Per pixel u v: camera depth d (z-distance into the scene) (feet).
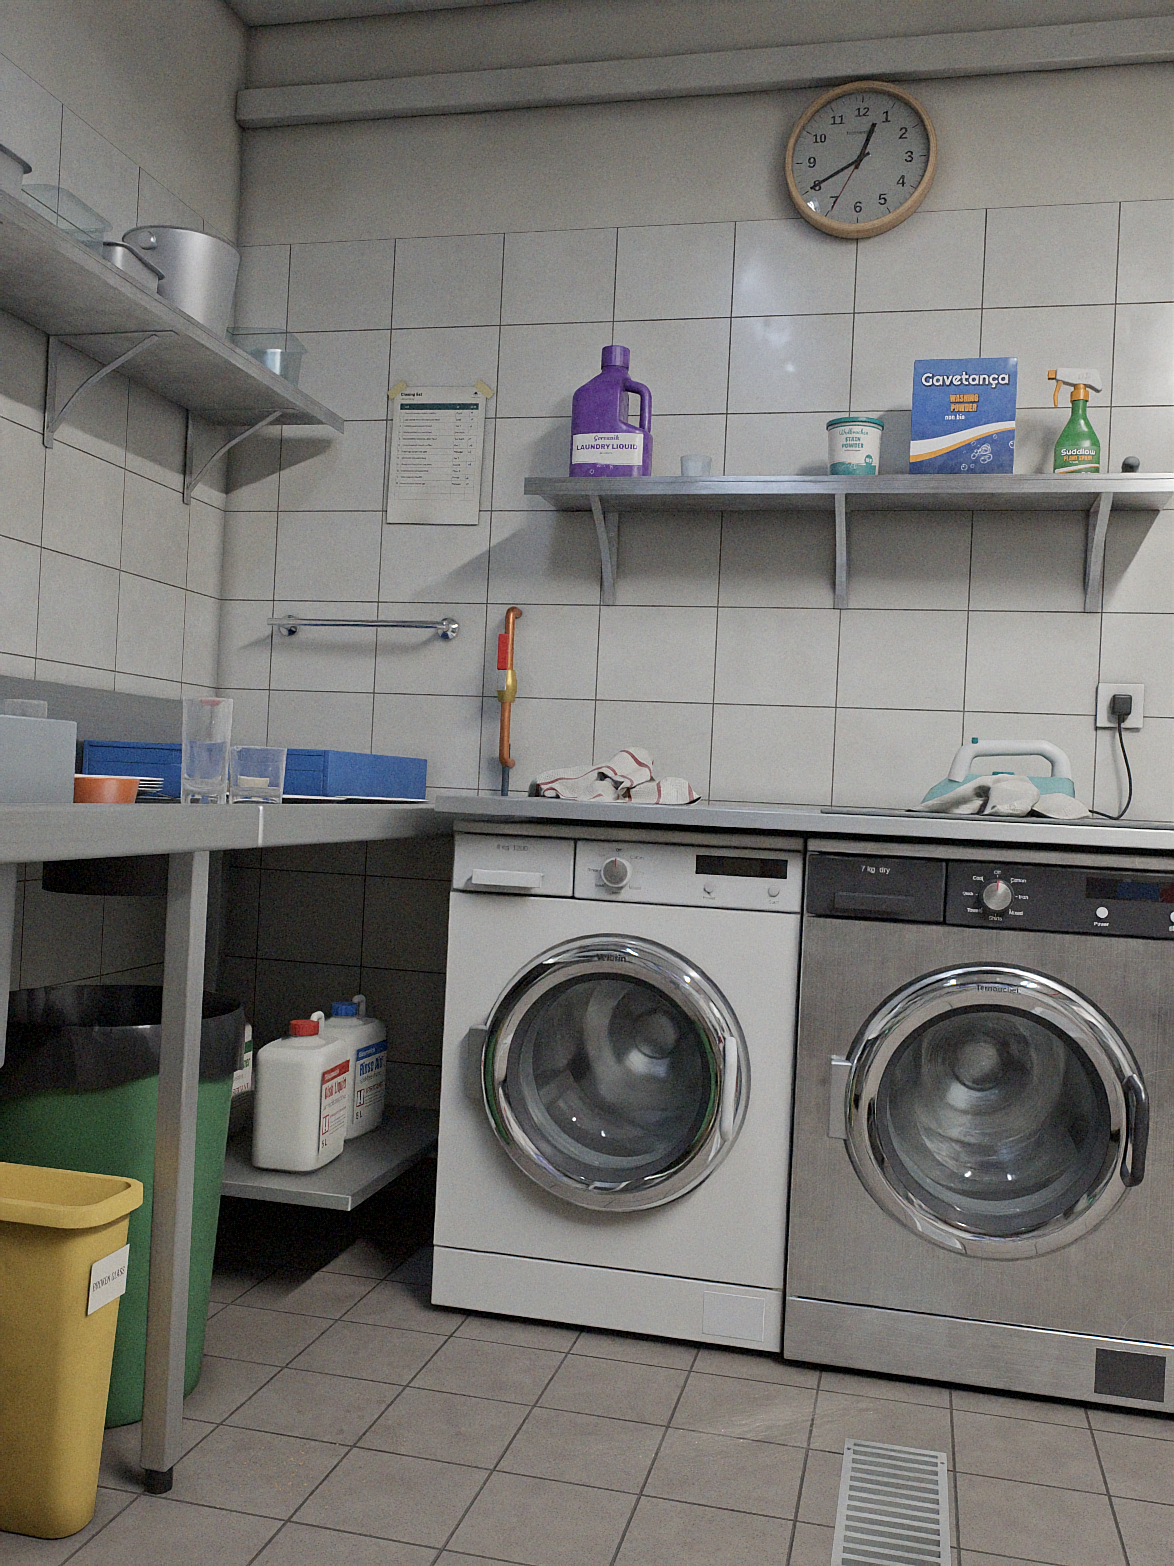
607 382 8.926
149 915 9.402
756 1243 7.298
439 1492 5.782
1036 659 8.813
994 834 6.829
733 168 9.326
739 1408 6.707
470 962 7.692
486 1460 6.074
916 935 7.068
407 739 9.799
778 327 9.231
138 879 6.389
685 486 8.483
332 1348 7.190
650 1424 6.499
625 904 7.493
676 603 9.362
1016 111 8.902
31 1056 6.013
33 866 8.143
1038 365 8.838
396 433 9.837
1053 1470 6.225
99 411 8.583
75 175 8.242
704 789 9.298
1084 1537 5.662
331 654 9.944
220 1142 6.597
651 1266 7.427
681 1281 7.394
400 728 9.812
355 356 9.938
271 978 10.013
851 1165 7.125
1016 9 8.912
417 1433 6.295
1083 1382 6.852
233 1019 6.557
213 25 9.714
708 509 9.259
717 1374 7.091
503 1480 5.905
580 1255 7.519
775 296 9.238
